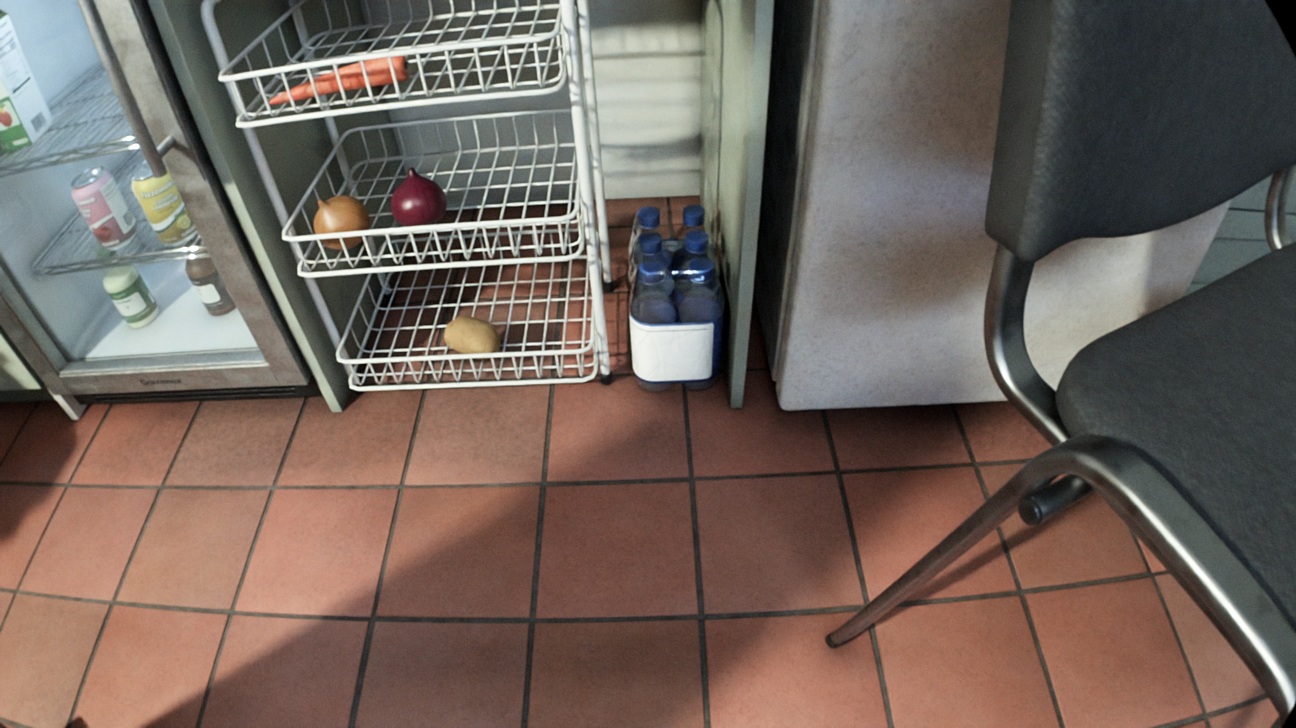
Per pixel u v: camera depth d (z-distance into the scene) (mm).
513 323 1186
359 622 822
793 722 718
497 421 1037
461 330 1021
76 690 747
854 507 902
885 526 879
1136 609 762
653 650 786
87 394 1058
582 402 1055
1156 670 705
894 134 660
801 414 1017
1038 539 846
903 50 597
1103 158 371
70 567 877
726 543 878
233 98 727
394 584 858
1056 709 695
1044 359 889
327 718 738
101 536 914
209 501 955
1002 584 808
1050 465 375
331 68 1024
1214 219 713
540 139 1336
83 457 1025
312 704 749
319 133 991
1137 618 754
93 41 567
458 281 1274
